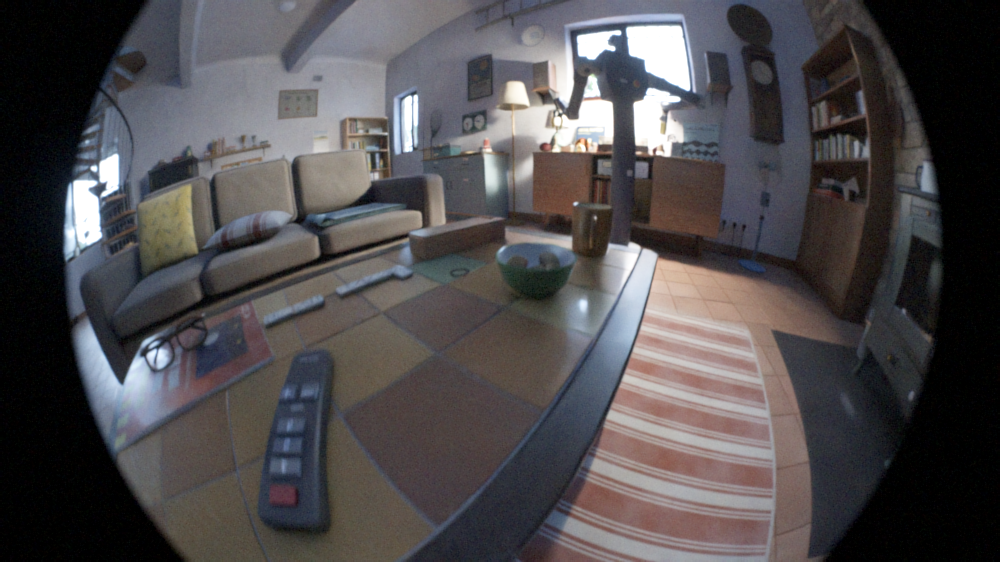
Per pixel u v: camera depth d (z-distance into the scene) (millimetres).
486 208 2790
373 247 1058
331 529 58
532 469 115
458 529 77
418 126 3777
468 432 142
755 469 246
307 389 136
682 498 277
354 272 410
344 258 942
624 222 1407
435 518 82
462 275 391
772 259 1436
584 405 160
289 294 317
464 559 60
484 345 234
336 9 1622
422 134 3766
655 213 1741
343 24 1838
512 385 185
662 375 655
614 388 172
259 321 236
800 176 1069
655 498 302
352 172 1362
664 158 1569
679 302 1077
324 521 57
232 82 1684
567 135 2422
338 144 3728
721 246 1767
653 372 676
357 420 140
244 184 827
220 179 703
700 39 1243
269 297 302
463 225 538
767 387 460
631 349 215
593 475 396
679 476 332
